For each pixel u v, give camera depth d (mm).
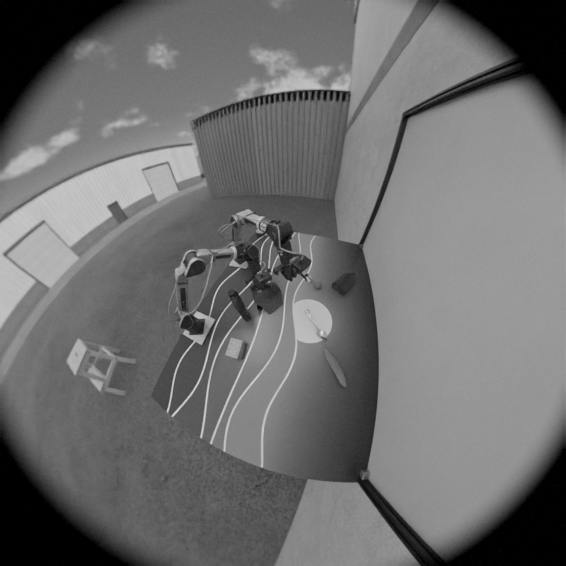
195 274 381
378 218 721
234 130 3050
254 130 3040
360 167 1282
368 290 710
